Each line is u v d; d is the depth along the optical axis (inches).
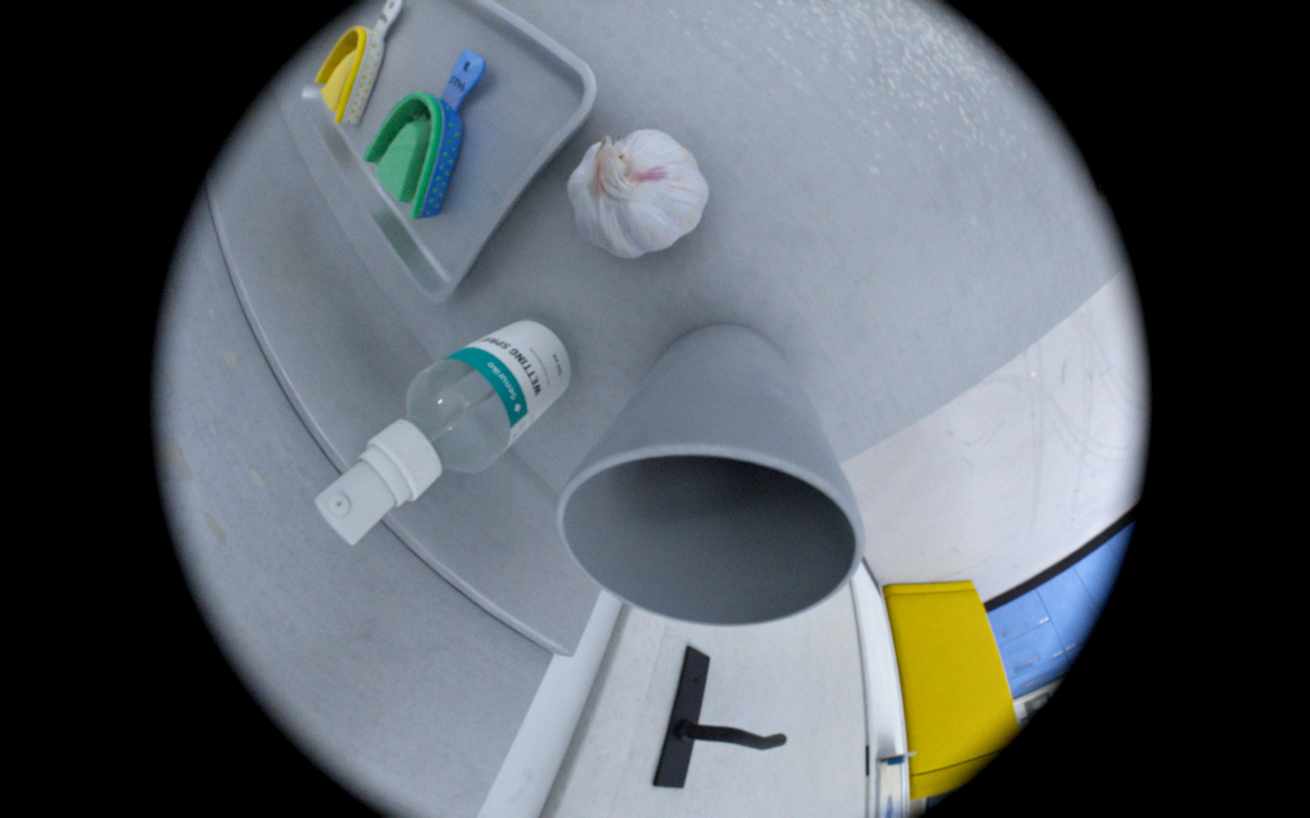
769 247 4.68
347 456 4.89
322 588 3.61
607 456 2.40
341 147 4.67
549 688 6.09
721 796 6.22
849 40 2.40
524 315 6.43
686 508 5.23
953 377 4.62
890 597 53.59
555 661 6.74
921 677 34.69
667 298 5.56
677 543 4.61
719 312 5.44
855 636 27.35
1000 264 3.33
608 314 5.98
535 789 3.77
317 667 2.61
